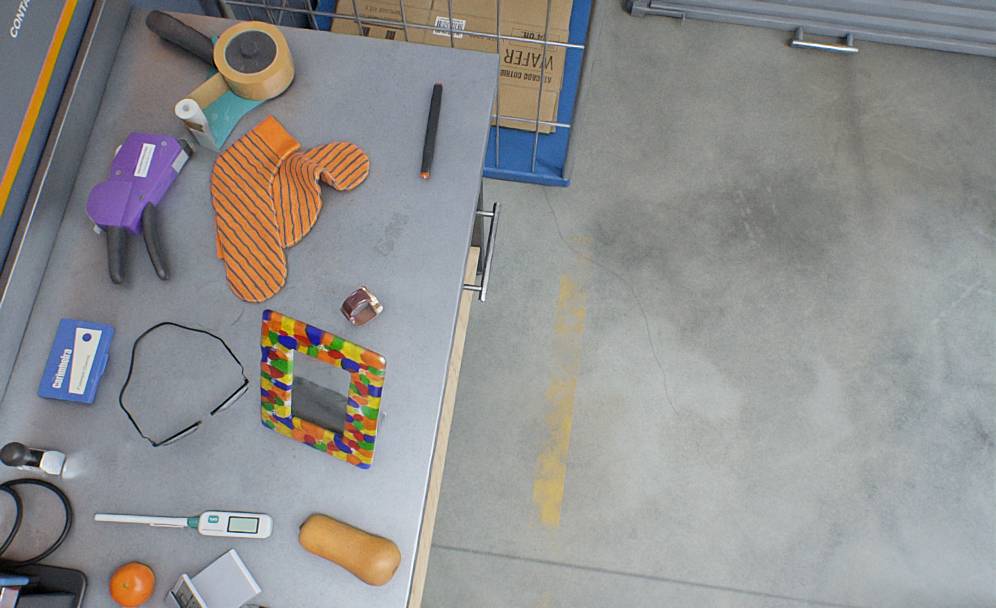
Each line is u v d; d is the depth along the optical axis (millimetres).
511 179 2091
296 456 1118
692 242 2184
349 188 1227
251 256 1189
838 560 1953
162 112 1268
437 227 1217
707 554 1954
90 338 1149
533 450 2021
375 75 1291
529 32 2149
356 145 1255
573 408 2052
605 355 2092
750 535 1967
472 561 1944
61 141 1185
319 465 1115
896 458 2024
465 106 1277
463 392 2061
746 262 2169
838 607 1922
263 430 1128
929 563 1953
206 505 1098
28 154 1145
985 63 2354
